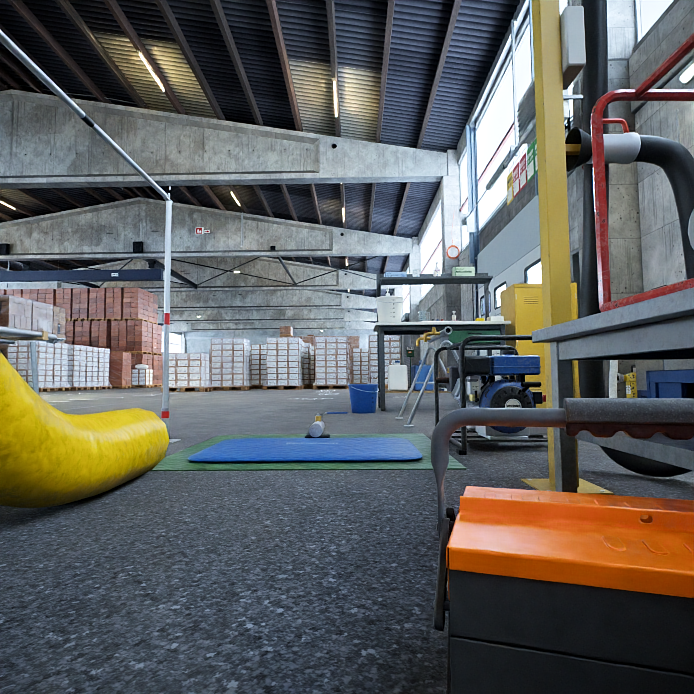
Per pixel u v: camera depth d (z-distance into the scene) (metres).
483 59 10.414
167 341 2.385
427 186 17.318
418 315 22.639
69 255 23.211
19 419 0.849
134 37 11.342
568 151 1.356
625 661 0.321
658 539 0.374
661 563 0.326
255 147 14.530
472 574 0.355
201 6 10.226
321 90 12.590
